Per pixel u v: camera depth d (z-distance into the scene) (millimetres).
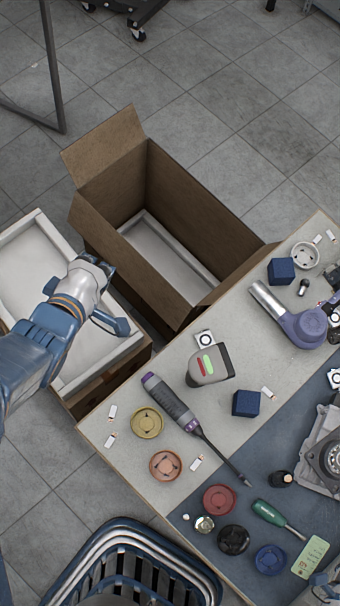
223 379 1140
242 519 1191
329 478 1183
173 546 1764
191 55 2563
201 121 2438
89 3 2532
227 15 2673
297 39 2652
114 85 2475
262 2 2727
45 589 1803
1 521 1869
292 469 1232
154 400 1265
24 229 1611
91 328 1546
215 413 1265
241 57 2580
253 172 2371
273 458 1238
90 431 1234
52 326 743
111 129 1680
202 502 1198
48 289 812
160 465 1217
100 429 1237
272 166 2387
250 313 1344
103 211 1974
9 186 2279
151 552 1670
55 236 1577
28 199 2265
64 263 1600
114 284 2136
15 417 1991
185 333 1318
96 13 2625
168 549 1751
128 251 1677
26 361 596
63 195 2280
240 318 1338
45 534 1867
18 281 1575
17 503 1894
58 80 2044
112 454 1221
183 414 1219
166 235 2170
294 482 1223
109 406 1254
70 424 1998
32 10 2615
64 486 1926
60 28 2579
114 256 1738
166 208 2062
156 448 1232
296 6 2738
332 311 1288
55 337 711
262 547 1155
